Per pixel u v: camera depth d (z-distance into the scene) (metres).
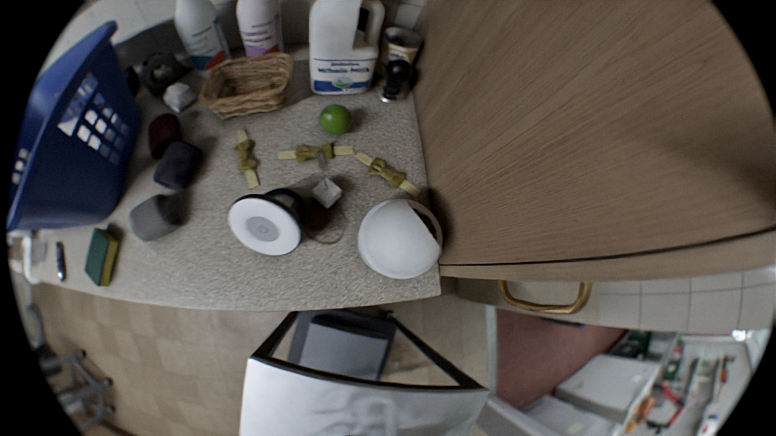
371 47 0.298
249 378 0.249
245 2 0.188
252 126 0.325
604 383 1.085
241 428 0.211
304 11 0.305
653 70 0.053
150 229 0.207
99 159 0.144
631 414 0.598
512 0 0.134
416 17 0.361
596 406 0.897
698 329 0.160
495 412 1.067
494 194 0.227
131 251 0.215
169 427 0.519
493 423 0.952
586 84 0.104
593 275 0.119
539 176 0.167
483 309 1.353
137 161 0.241
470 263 0.276
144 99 0.254
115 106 0.151
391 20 0.368
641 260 0.084
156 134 0.219
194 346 0.822
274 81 0.347
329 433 0.256
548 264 0.162
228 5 0.220
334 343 0.801
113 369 0.471
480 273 0.258
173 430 0.523
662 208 0.070
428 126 0.375
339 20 0.213
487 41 0.192
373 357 0.827
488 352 1.294
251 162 0.307
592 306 0.503
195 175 0.281
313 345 0.776
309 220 0.323
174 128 0.247
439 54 0.303
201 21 0.180
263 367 0.262
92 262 0.151
